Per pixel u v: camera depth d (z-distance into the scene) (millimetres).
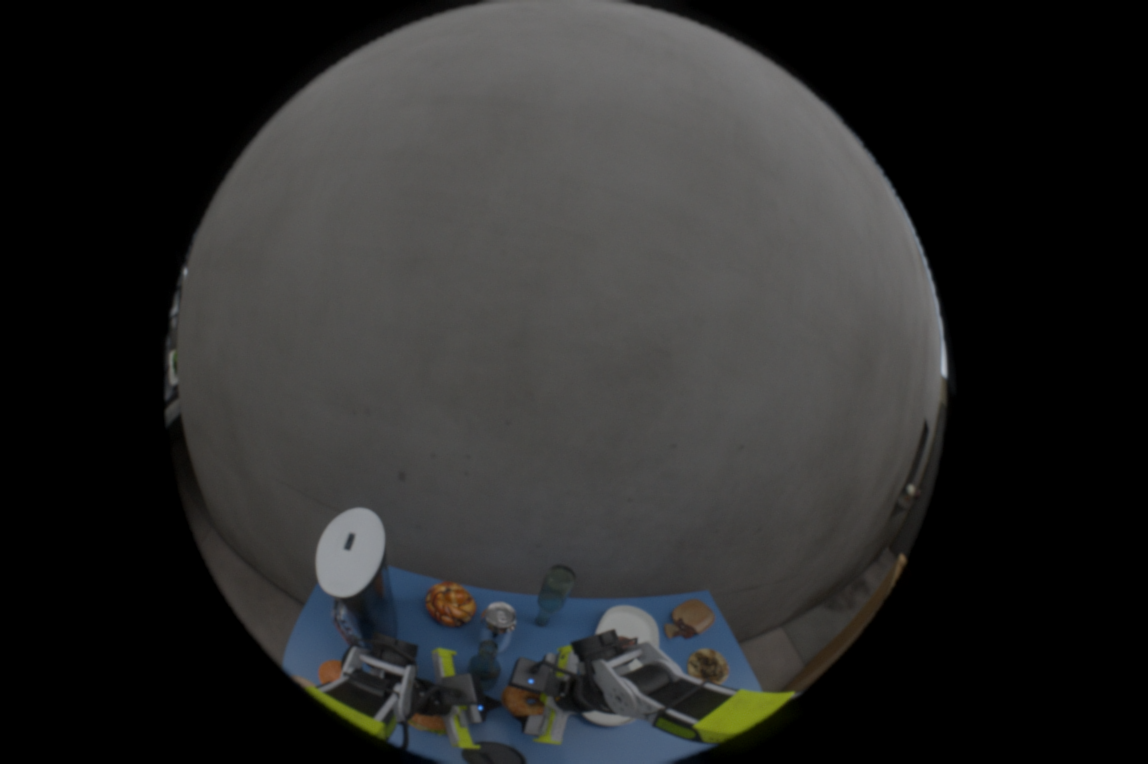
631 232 450
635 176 421
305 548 599
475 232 434
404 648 221
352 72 248
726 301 492
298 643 214
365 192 389
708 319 499
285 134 276
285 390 473
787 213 442
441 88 334
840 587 1156
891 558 1173
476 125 374
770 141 387
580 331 491
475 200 418
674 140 399
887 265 477
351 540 306
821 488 673
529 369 503
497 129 380
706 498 614
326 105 282
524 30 282
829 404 583
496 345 488
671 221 447
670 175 421
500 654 404
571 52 321
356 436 513
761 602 847
